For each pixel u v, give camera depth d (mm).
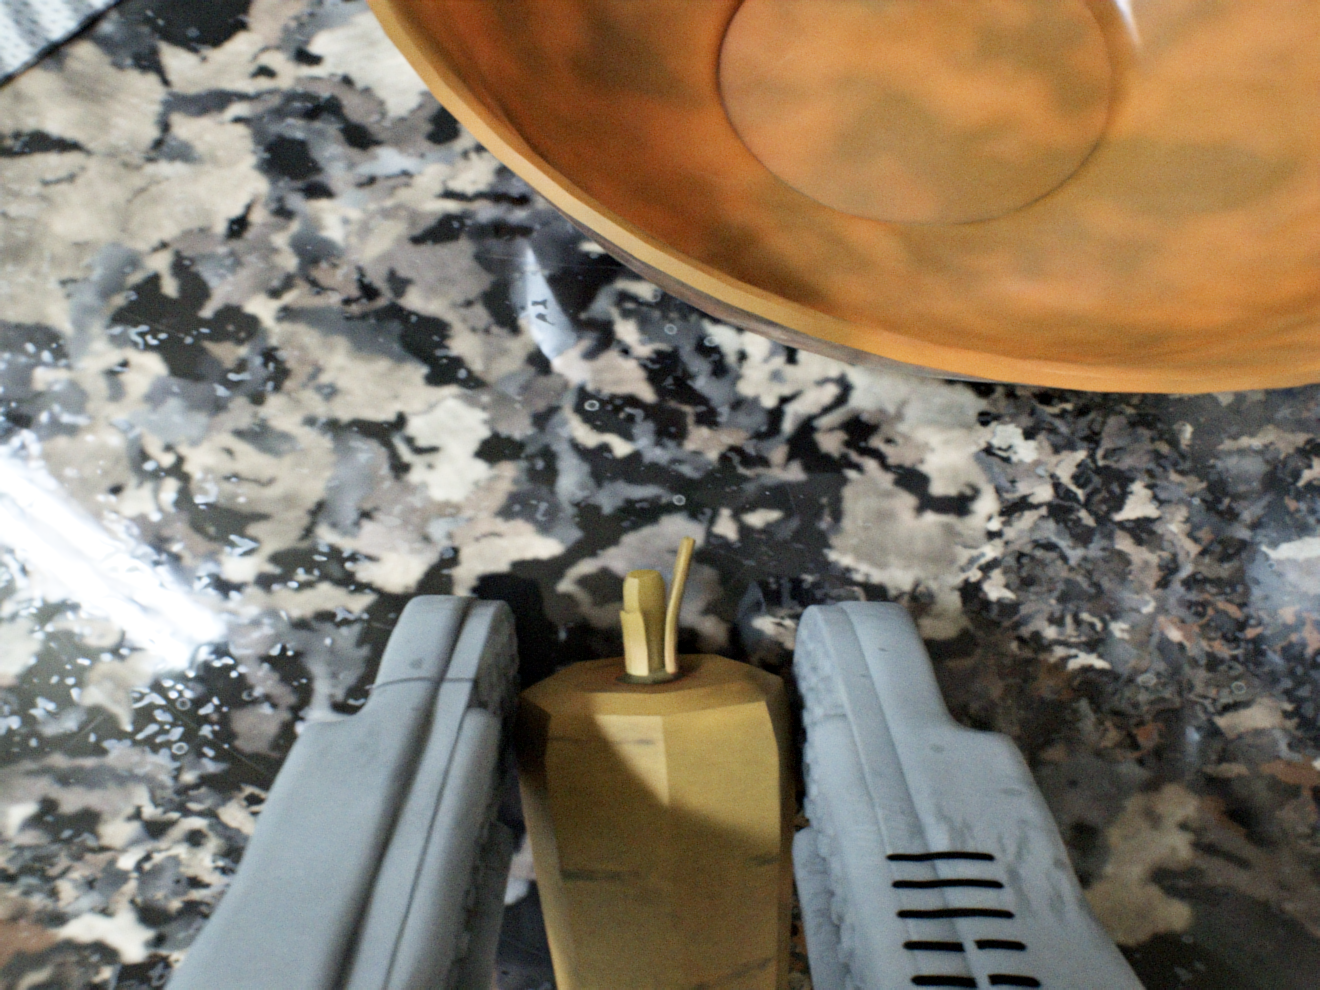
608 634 126
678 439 128
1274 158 118
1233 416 130
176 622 125
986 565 128
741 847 96
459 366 128
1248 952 124
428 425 128
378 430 127
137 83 131
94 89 131
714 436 128
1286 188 115
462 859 71
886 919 65
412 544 126
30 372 127
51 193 129
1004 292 117
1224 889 125
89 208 129
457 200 130
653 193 116
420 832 72
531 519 127
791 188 125
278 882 67
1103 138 129
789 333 77
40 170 129
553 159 104
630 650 107
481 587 126
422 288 129
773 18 131
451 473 127
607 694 99
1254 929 125
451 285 129
